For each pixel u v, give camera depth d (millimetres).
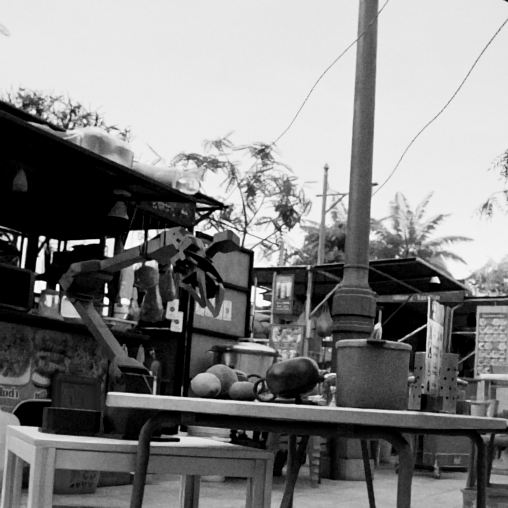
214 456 1666
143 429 1584
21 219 6181
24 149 4261
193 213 6211
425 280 8595
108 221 5186
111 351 1885
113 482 4800
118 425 1784
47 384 4827
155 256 1876
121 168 4566
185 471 1640
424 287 9026
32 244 6899
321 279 8723
